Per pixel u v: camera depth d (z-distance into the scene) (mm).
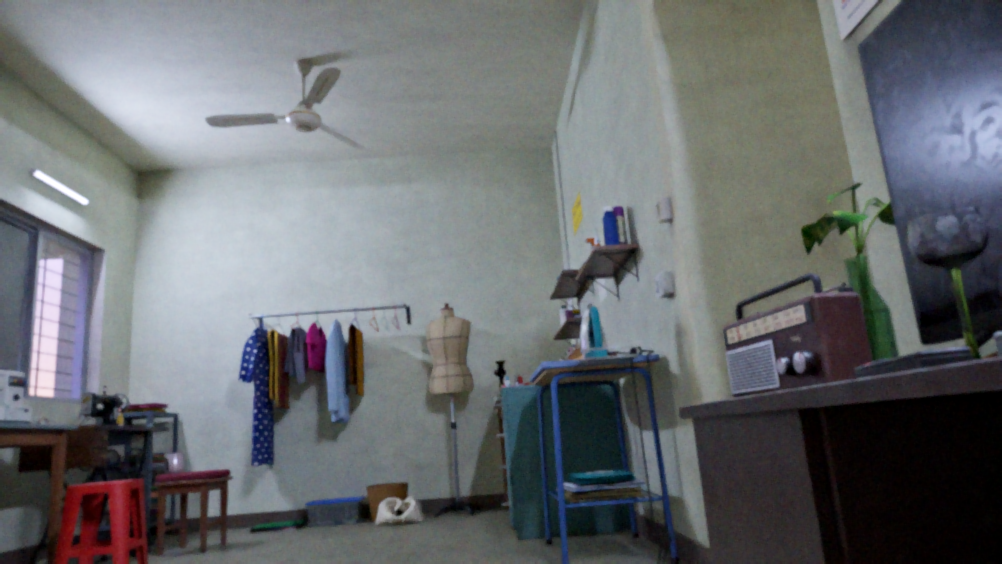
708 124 2454
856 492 658
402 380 5208
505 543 3312
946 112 775
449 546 3351
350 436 5106
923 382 466
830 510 664
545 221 5521
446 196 5551
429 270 5408
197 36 3823
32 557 3748
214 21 3703
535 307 5359
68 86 4225
